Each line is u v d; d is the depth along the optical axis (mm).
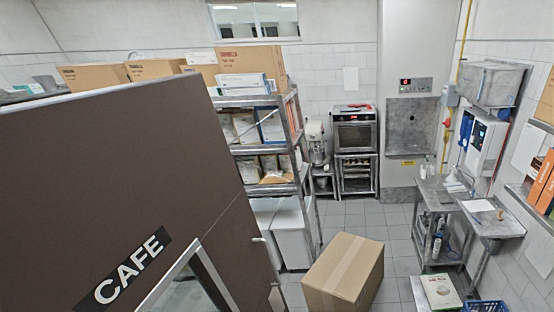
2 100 2352
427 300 2280
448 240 2646
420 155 3234
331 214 3584
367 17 3031
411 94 2869
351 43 3175
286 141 1758
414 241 3061
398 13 2424
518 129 1635
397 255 2871
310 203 2623
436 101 2949
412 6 2396
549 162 1068
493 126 1694
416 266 2725
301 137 2228
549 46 1347
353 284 1925
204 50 3157
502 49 1773
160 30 3024
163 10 2914
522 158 1600
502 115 1672
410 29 2503
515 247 1721
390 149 3286
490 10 1915
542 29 1399
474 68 1729
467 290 2381
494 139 1750
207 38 3090
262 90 1611
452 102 2524
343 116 3137
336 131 3242
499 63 1784
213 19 3100
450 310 2190
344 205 3770
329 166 3685
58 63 3048
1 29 2570
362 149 3405
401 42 2566
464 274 2601
